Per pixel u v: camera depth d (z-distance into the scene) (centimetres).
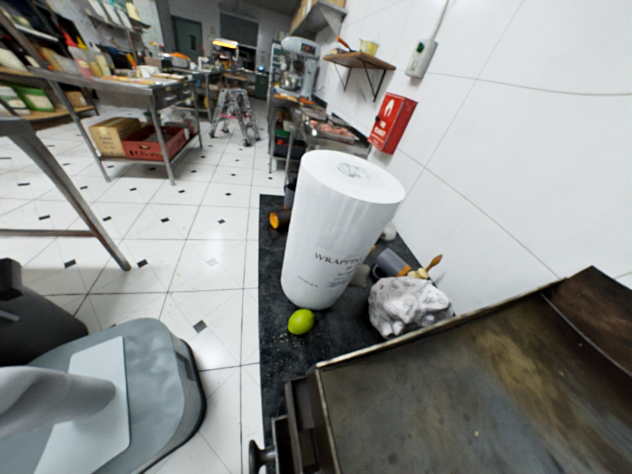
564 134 35.6
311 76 199.9
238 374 81.3
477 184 56.6
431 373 20.5
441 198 69.8
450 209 66.2
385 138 90.1
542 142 39.6
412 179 84.1
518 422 17.8
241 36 563.9
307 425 18.4
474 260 57.6
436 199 72.0
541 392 21.1
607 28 30.5
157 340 59.4
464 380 20.6
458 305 62.2
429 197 75.2
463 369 21.6
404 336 18.6
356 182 29.7
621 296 28.1
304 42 173.6
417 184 81.3
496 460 14.9
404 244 86.9
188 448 57.8
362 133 121.7
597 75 31.0
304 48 176.8
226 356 85.4
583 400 21.5
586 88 32.2
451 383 20.0
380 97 105.5
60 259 90.9
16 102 165.5
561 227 36.9
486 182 53.9
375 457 13.8
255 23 546.9
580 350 28.7
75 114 109.0
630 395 24.2
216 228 144.9
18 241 90.6
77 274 88.6
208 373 78.1
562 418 19.1
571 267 35.1
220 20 516.5
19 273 47.4
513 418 18.0
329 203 27.6
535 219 42.0
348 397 17.0
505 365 23.2
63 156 158.4
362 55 83.7
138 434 41.3
